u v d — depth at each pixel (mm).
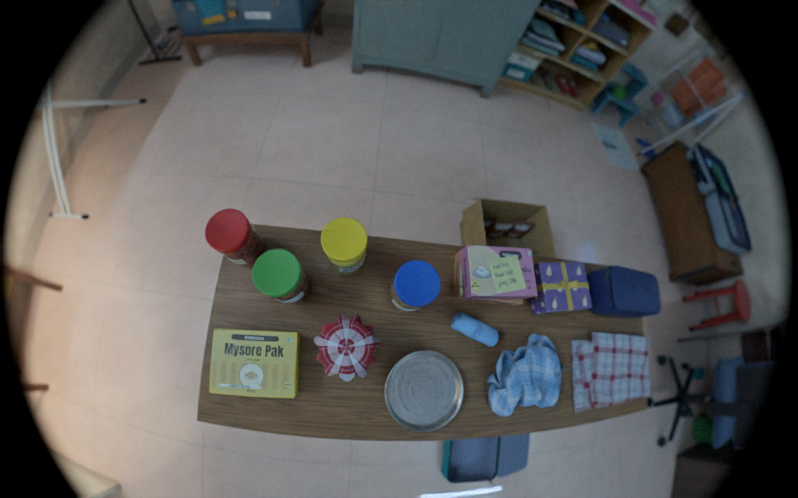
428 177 1372
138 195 1094
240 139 1269
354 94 1469
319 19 1479
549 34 1359
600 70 1530
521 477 1013
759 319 1026
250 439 906
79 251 955
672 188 1478
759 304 1041
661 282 1474
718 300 1388
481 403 557
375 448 975
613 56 1384
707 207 1199
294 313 551
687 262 1357
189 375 931
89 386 806
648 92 1799
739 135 1144
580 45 1343
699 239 1272
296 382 478
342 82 1486
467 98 1611
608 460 1083
